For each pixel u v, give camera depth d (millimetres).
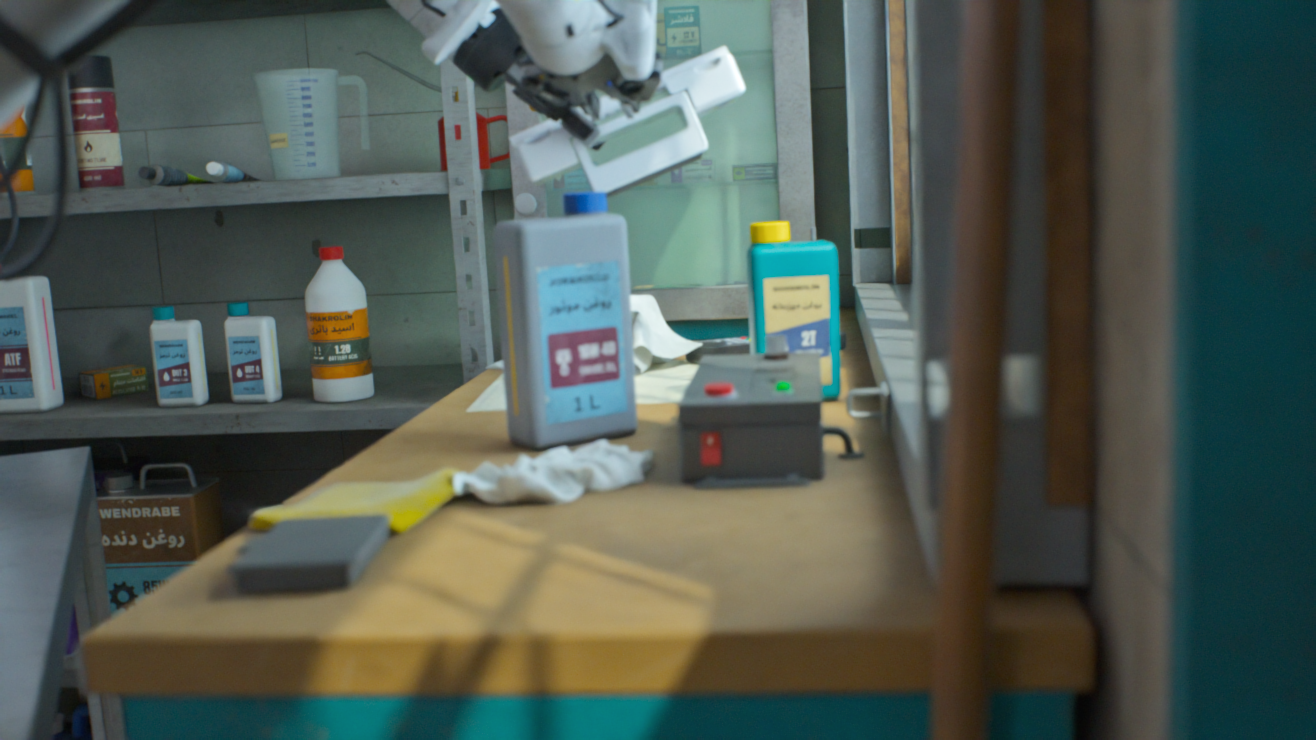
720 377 1113
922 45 671
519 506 965
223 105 2203
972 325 590
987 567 609
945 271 687
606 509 944
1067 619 675
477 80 1315
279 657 715
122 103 2221
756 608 719
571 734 705
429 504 951
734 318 1785
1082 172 672
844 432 1063
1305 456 517
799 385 1053
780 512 911
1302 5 490
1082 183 672
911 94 705
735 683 689
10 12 670
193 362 1897
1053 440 695
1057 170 673
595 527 898
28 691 857
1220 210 506
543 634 697
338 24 2160
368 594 778
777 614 707
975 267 585
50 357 1943
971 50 574
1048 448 696
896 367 1191
